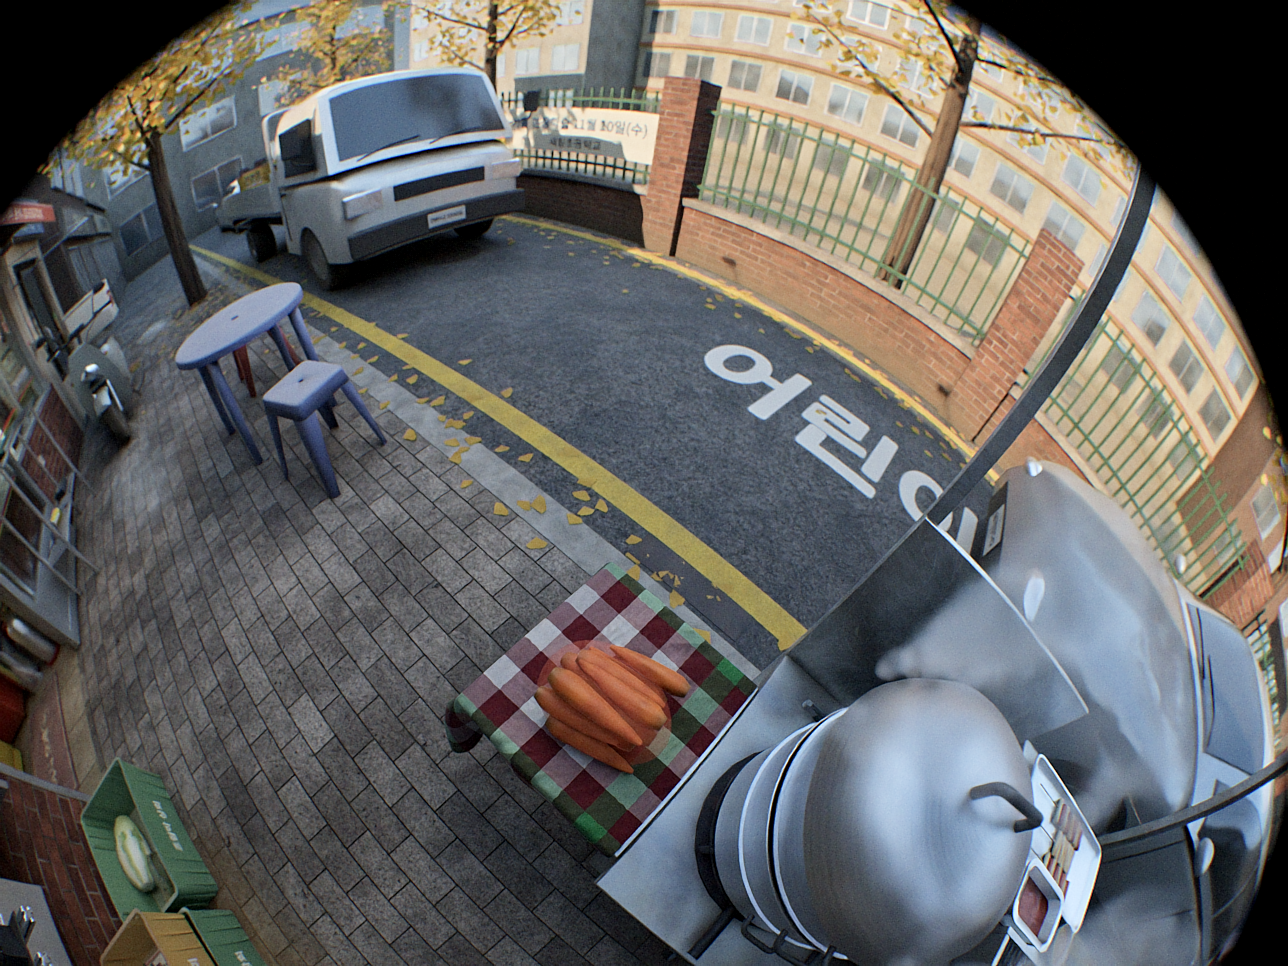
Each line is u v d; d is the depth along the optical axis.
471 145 1.971
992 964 0.295
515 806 1.235
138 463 1.769
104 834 0.835
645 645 0.909
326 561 1.535
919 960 0.276
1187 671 0.607
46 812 0.581
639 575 1.594
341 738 1.267
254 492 1.670
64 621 1.158
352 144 1.432
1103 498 1.120
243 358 1.779
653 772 0.801
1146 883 0.512
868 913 0.305
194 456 1.780
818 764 0.421
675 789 0.791
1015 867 0.275
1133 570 0.868
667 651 0.907
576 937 1.081
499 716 0.824
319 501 1.658
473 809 1.220
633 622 0.929
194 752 1.166
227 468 1.736
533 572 1.571
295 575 1.500
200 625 1.373
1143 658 0.676
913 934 0.280
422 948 1.022
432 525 1.631
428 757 1.273
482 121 1.826
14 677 0.885
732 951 0.660
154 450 1.816
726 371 2.247
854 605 0.696
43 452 1.215
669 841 0.749
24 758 0.899
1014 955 0.296
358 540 1.583
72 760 1.004
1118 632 0.752
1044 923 0.339
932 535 0.500
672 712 0.853
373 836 1.151
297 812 1.147
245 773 1.171
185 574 1.463
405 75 1.173
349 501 1.664
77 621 1.277
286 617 1.424
